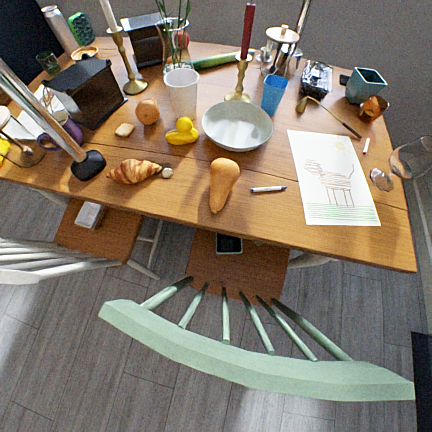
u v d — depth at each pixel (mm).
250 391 832
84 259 515
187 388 835
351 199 411
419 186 1200
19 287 993
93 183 418
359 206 404
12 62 859
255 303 597
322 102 548
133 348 900
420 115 987
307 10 456
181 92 399
